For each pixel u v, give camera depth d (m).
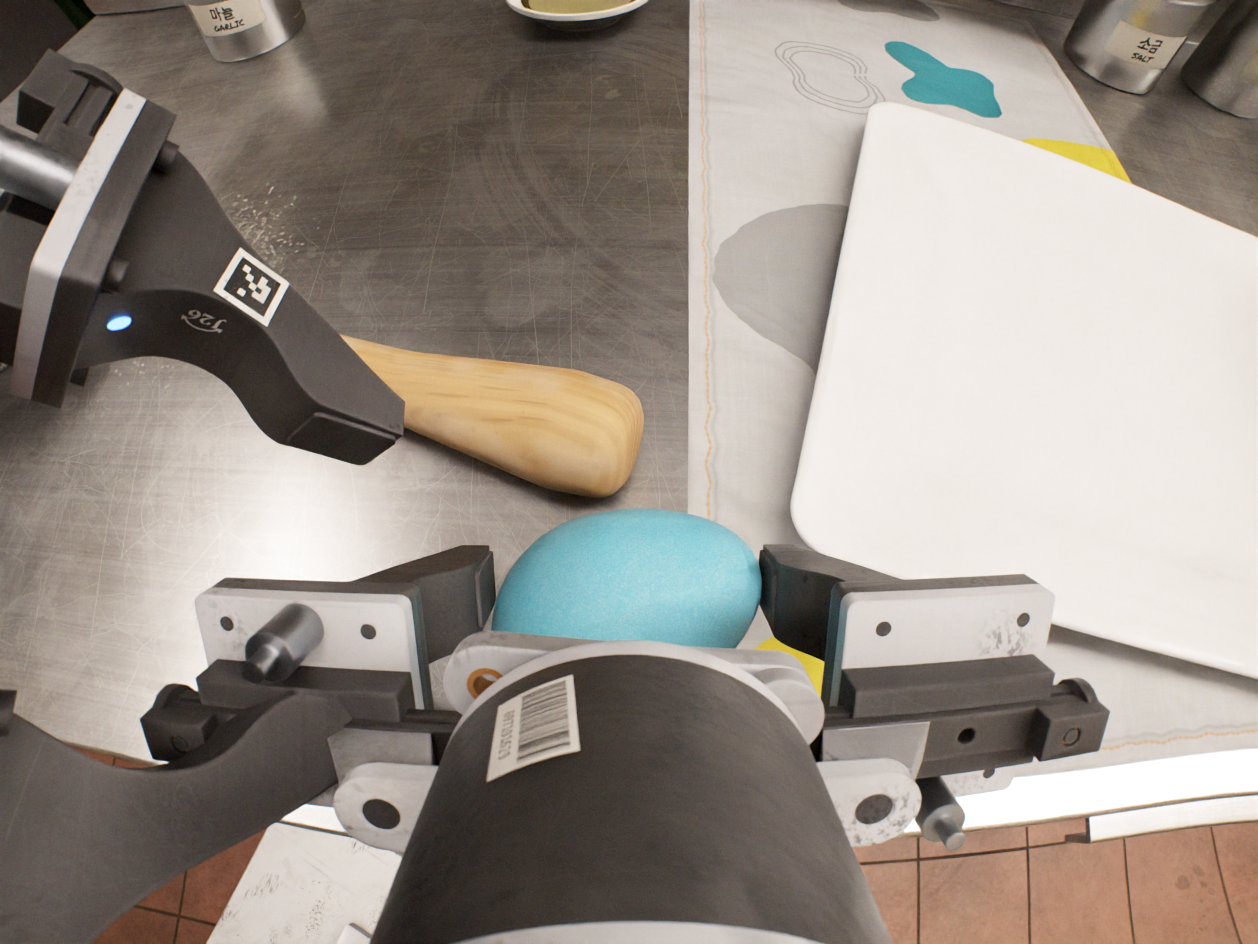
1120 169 0.333
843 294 0.247
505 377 0.211
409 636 0.109
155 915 0.822
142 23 0.430
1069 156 0.334
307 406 0.118
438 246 0.289
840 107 0.340
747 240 0.289
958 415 0.242
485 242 0.289
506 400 0.206
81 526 0.226
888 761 0.090
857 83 0.353
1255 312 0.265
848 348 0.237
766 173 0.311
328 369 0.120
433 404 0.214
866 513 0.210
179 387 0.256
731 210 0.298
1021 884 0.869
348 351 0.126
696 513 0.231
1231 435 0.241
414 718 0.105
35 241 0.079
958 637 0.112
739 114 0.333
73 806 0.063
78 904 0.060
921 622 0.111
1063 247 0.287
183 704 0.101
